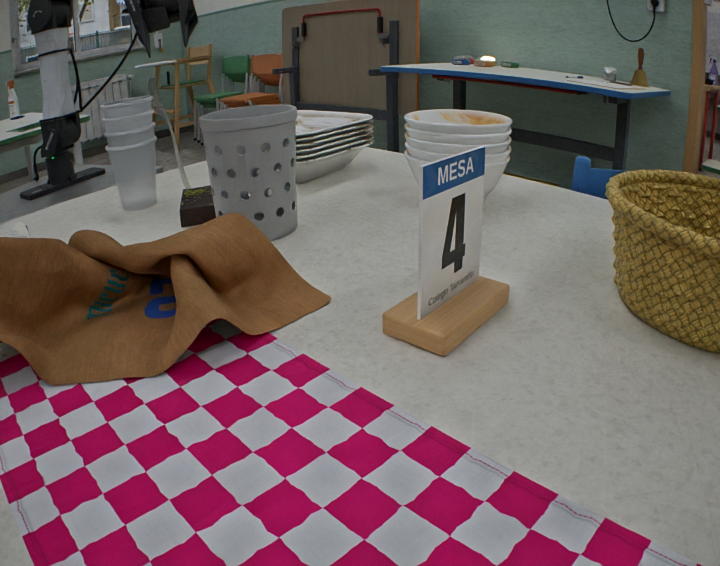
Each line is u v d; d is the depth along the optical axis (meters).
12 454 0.273
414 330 0.374
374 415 0.314
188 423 0.309
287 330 0.406
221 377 0.350
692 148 2.079
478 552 0.221
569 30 2.308
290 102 3.577
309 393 0.335
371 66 2.964
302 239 0.572
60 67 0.902
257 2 3.878
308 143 0.712
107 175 1.065
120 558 0.216
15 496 0.244
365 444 0.292
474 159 0.377
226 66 4.195
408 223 0.607
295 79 3.418
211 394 0.335
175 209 0.694
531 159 2.767
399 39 2.755
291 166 0.564
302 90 3.451
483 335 0.391
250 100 3.598
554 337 0.383
